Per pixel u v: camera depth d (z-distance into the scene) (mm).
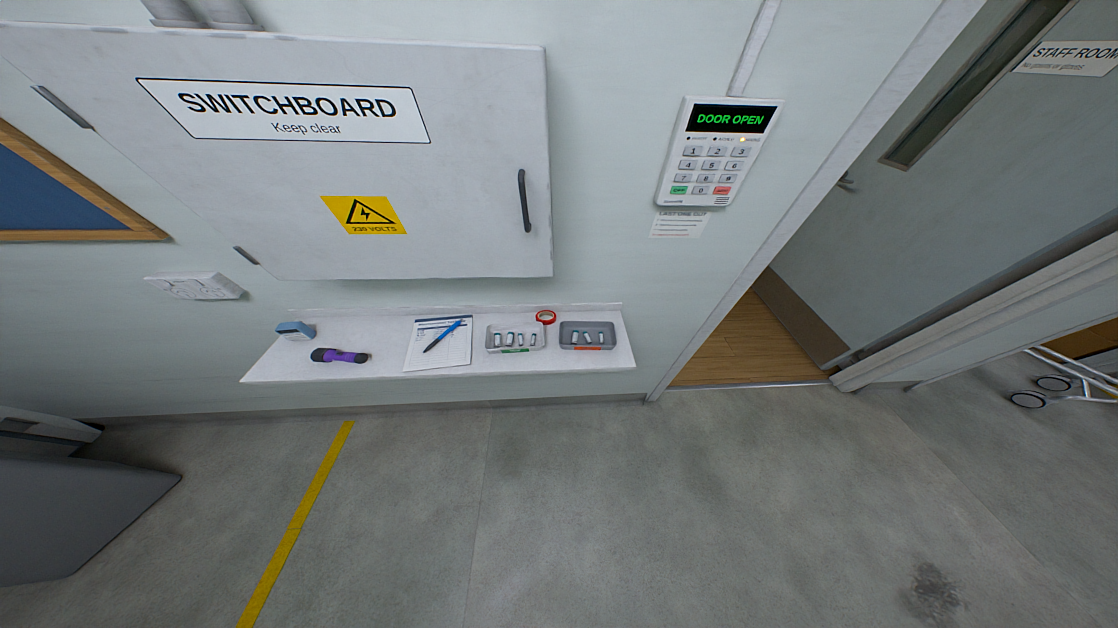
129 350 837
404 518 1129
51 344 789
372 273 509
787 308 1968
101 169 430
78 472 939
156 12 280
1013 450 1413
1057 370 1799
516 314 786
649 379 1291
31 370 895
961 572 1066
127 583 971
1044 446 1433
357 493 1186
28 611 917
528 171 375
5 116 371
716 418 1484
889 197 1350
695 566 1053
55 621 904
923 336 1252
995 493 1268
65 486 921
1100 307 991
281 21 317
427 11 318
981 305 1078
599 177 489
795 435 1431
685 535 1120
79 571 988
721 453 1355
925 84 1209
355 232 436
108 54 262
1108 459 1396
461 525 1119
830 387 1648
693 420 1472
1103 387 1416
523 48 276
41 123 379
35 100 360
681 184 485
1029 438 1462
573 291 739
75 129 387
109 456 1256
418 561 1037
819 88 401
